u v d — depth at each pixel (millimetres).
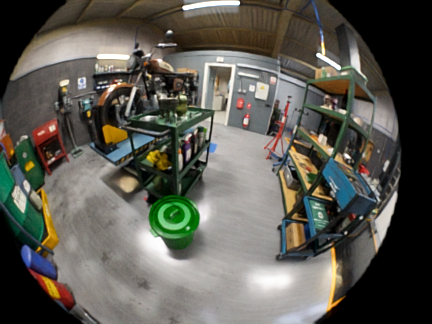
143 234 833
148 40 2449
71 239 491
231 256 722
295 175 1486
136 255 649
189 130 3089
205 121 4040
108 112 880
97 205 954
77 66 1115
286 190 1241
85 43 904
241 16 1505
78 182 1137
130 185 1313
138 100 1150
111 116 2346
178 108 914
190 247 794
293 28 1062
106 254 560
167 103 722
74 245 462
